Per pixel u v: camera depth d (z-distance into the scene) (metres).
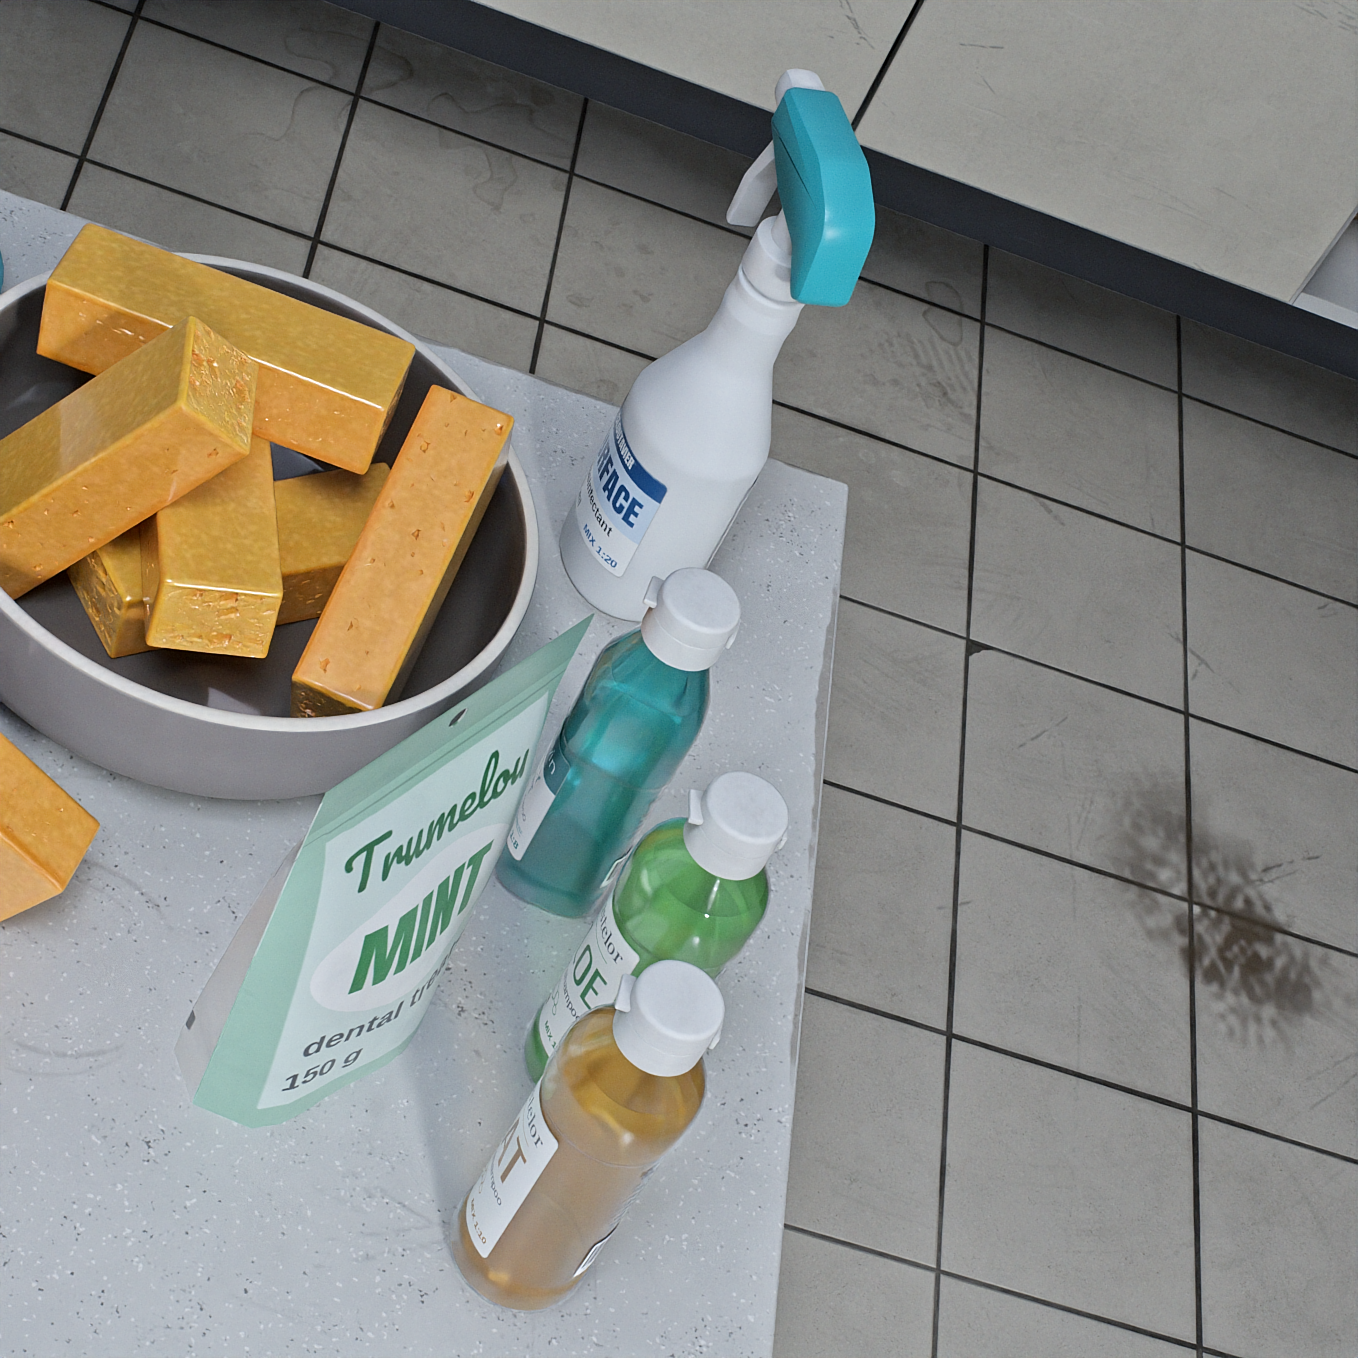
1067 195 2.722
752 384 1.178
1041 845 2.402
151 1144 1.027
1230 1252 2.211
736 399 1.179
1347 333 2.907
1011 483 2.668
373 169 2.628
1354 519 2.810
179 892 1.096
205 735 1.067
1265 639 2.657
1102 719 2.519
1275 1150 2.289
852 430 2.637
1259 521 2.758
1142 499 2.718
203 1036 1.024
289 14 2.720
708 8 2.616
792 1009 1.163
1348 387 2.938
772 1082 1.137
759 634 1.284
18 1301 0.974
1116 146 2.677
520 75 2.784
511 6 2.636
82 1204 1.004
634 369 2.586
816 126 1.114
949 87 2.650
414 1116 1.072
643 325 2.626
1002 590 2.575
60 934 1.067
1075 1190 2.196
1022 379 2.765
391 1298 1.023
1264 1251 2.223
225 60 2.649
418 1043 1.092
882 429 2.652
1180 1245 2.199
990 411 2.720
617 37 2.648
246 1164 1.035
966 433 2.689
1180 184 2.700
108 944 1.071
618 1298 1.055
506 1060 1.101
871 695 2.440
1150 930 2.386
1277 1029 2.368
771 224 1.141
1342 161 2.663
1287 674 2.638
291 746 1.079
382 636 1.112
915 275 2.806
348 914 0.964
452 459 1.141
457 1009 1.107
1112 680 2.553
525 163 2.707
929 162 2.712
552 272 2.627
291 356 1.124
